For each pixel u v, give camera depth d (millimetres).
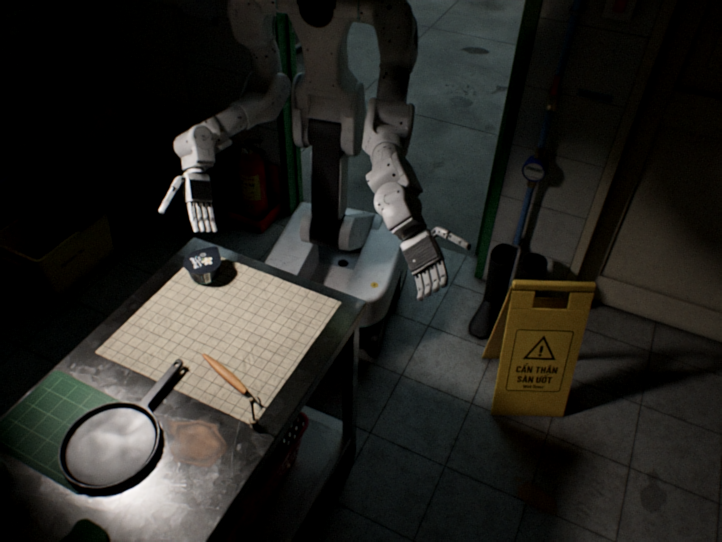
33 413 1440
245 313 1682
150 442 1382
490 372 2533
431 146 3795
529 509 2108
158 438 1376
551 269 2717
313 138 2035
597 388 2481
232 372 1536
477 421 2362
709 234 2397
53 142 3028
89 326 2691
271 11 1765
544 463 2236
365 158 3689
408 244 1387
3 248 2658
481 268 2894
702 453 2273
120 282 2893
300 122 1997
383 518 2079
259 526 1894
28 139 2904
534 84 2240
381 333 2557
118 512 1272
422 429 2333
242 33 1815
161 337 1616
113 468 1336
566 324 2161
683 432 2337
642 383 2501
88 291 2847
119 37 3052
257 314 1680
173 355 1573
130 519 1261
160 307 1695
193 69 2958
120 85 3267
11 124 2986
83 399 1470
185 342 1605
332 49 1781
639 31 1977
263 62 1910
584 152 2313
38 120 3016
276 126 2940
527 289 2094
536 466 2226
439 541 2025
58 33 3210
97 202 2902
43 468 1338
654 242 2525
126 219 3237
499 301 2704
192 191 1728
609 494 2151
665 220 2444
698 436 2325
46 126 2986
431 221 3254
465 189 3469
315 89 1904
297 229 2604
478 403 2422
